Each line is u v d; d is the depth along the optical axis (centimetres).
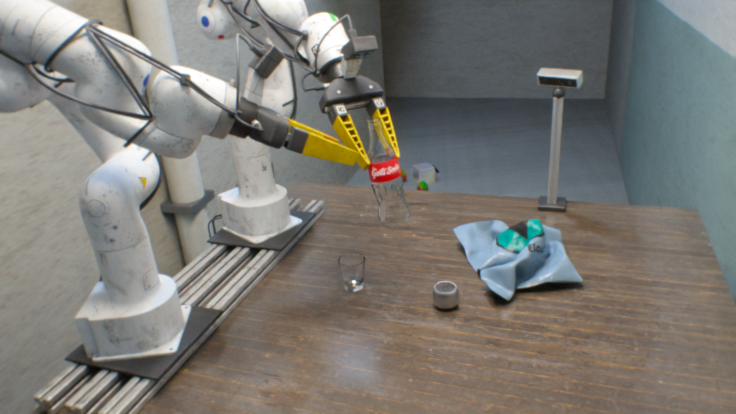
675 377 81.3
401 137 440.0
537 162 372.9
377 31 404.4
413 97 550.2
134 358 88.1
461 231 118.8
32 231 142.0
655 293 100.4
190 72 75.5
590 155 377.9
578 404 78.1
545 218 129.8
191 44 200.0
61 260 151.3
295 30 96.7
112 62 71.8
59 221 150.0
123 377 87.8
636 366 84.0
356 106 97.1
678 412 75.4
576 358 86.6
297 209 140.7
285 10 98.6
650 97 258.3
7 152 134.0
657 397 78.1
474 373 85.3
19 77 74.4
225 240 122.7
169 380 88.4
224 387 86.2
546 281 102.1
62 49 71.5
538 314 97.4
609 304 98.5
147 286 87.7
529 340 91.3
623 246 116.0
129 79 72.6
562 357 87.1
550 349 88.9
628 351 87.2
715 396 77.4
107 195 80.2
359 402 81.5
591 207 133.3
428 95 545.7
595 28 479.7
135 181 84.8
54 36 71.2
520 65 509.9
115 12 164.4
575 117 456.7
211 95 75.5
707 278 103.4
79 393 82.4
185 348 89.6
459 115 483.8
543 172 356.7
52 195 147.3
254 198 120.9
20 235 138.8
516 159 380.4
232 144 117.3
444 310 100.4
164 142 76.1
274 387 85.5
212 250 121.1
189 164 184.2
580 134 418.0
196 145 79.3
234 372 89.2
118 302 87.0
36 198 142.6
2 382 136.0
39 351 146.0
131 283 85.9
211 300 102.8
